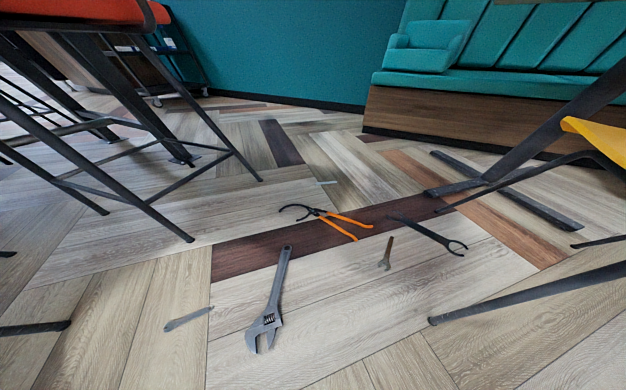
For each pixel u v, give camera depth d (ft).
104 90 6.629
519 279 1.648
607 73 1.521
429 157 3.416
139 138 3.842
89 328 1.314
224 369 1.163
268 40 4.696
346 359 1.210
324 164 3.151
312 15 3.968
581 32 2.671
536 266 1.749
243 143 3.743
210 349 1.237
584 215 2.297
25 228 1.989
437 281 1.621
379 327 1.350
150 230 1.998
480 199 2.502
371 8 3.557
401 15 3.489
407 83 2.945
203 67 6.100
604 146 0.773
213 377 1.134
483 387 1.121
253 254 1.795
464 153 3.569
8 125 4.273
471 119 3.132
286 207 2.274
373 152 3.533
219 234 1.973
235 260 1.742
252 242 1.902
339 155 3.414
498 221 2.192
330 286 1.571
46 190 2.488
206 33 5.130
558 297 1.534
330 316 1.399
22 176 2.727
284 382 1.123
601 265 1.769
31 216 2.123
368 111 3.678
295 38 4.441
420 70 2.837
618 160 0.706
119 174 2.811
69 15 0.866
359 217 2.202
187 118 4.877
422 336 1.313
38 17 0.967
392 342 1.283
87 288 1.524
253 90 6.126
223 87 6.486
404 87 3.177
